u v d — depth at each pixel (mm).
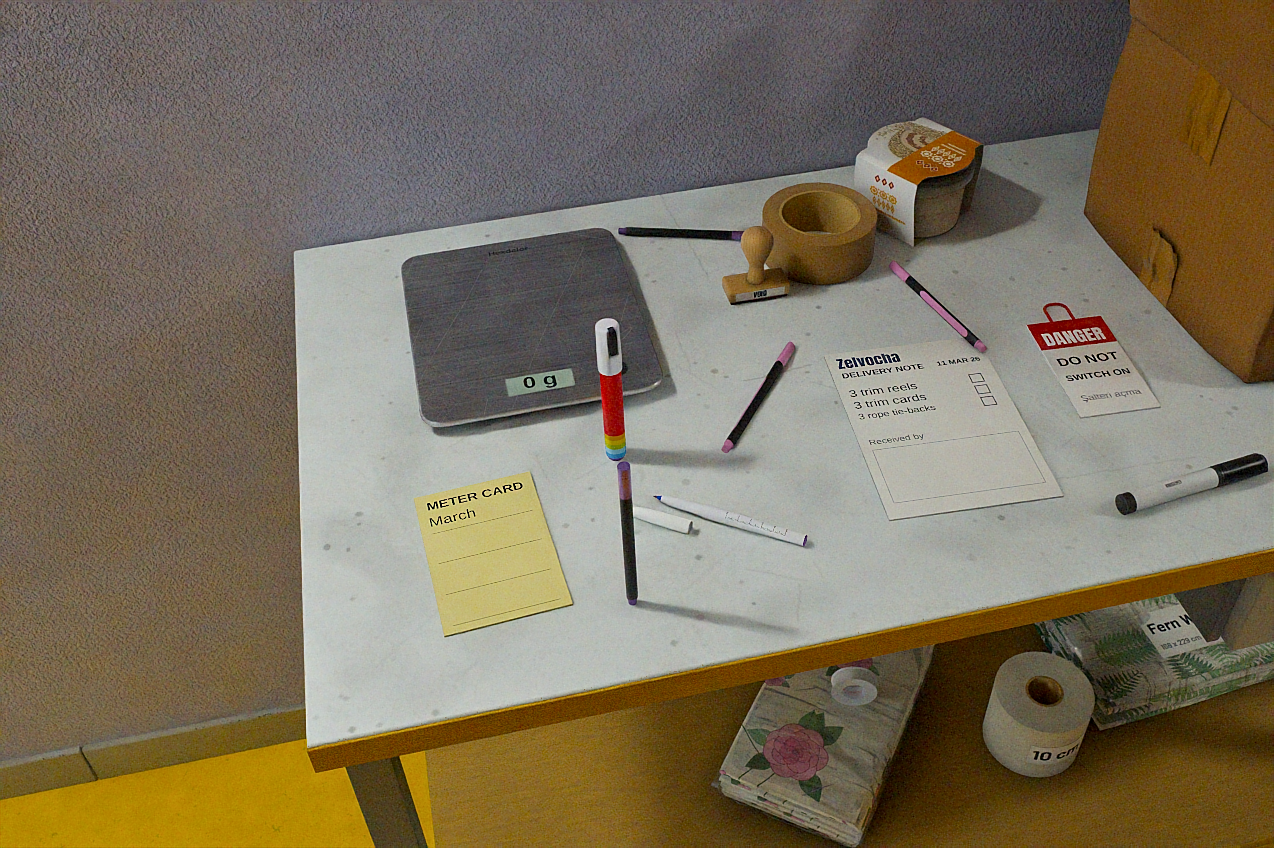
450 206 1328
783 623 936
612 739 1606
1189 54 1077
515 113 1272
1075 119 1431
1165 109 1124
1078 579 956
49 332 1323
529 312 1195
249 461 1502
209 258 1306
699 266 1269
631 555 911
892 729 1519
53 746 1776
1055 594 948
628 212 1346
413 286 1232
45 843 1762
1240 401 1095
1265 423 1074
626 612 949
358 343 1198
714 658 915
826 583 962
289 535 1599
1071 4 1328
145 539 1550
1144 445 1060
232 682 1768
